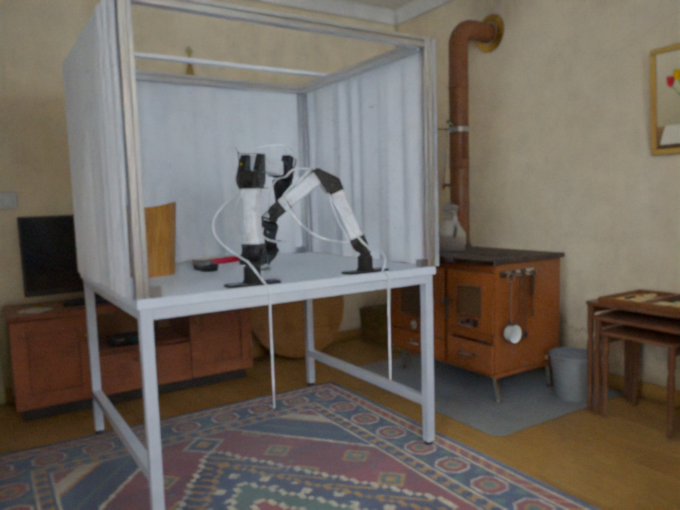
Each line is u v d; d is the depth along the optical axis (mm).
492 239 3863
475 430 2683
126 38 1731
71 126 2509
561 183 3375
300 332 4057
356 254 2968
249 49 3896
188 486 2223
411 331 3501
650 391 3010
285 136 3267
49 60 3261
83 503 2117
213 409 3054
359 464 2361
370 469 2313
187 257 3016
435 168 2438
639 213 2992
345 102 2963
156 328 3652
